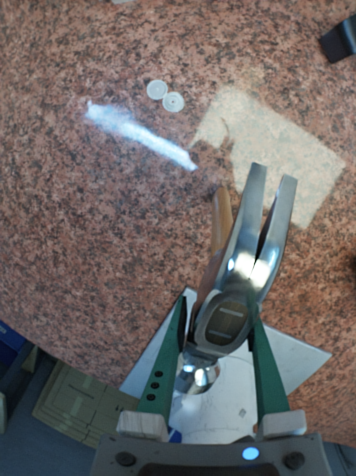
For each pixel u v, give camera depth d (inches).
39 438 47.39
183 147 13.57
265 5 9.95
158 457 2.53
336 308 15.93
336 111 11.78
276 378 4.07
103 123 13.50
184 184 14.26
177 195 14.52
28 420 50.08
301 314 16.34
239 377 16.56
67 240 16.29
